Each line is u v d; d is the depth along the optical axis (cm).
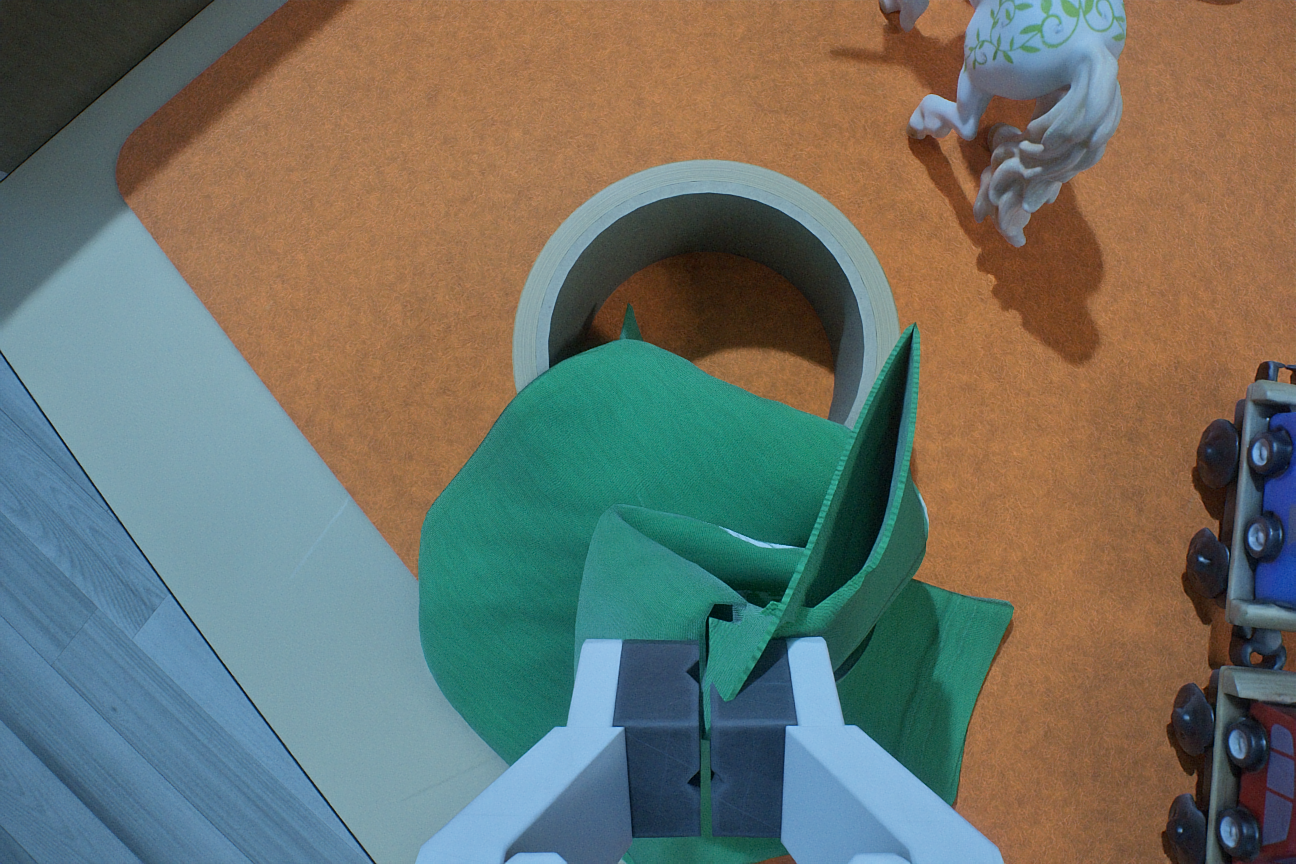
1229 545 21.9
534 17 25.9
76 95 30.9
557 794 7.8
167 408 25.3
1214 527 23.2
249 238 25.5
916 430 23.9
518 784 7.9
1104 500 23.4
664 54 25.6
